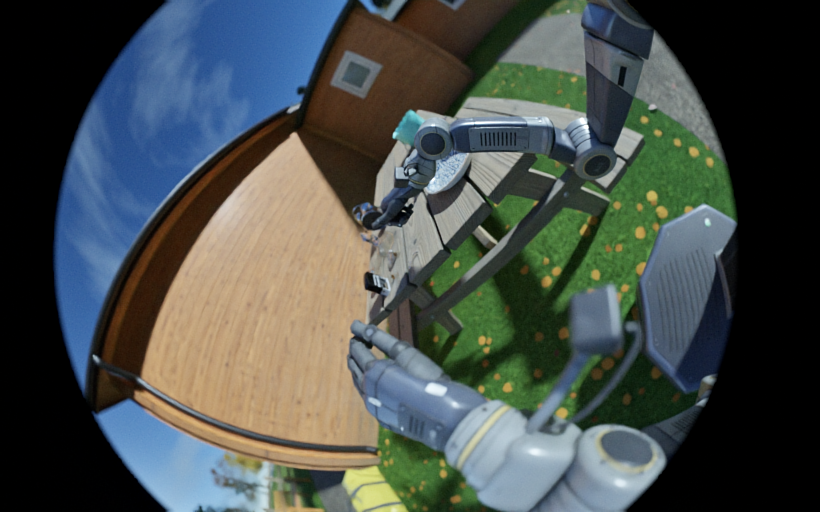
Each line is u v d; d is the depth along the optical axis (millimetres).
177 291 1108
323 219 2450
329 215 2534
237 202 1877
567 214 786
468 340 1127
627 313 402
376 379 138
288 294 1770
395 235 754
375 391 137
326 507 1421
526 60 1259
